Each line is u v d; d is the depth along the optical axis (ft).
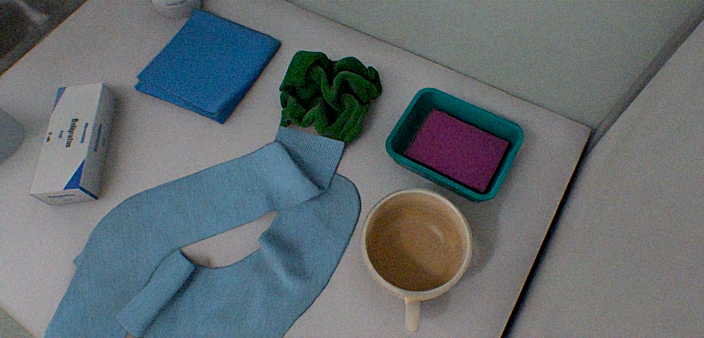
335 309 1.511
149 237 1.660
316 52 1.829
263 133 1.848
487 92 1.860
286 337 1.481
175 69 1.984
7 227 1.738
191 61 1.998
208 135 1.863
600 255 0.943
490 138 1.688
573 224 1.350
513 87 1.818
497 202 1.640
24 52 2.142
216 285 1.569
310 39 2.061
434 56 1.931
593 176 1.414
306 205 1.681
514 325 1.457
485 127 1.731
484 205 1.639
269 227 1.636
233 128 1.870
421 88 1.893
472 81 1.891
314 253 1.596
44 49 2.154
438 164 1.654
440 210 1.517
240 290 1.555
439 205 1.495
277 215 1.671
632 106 1.368
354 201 1.675
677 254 0.616
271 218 1.676
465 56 1.825
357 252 1.594
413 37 1.905
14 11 2.983
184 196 1.735
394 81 1.919
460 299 1.496
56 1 2.814
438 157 1.667
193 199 1.726
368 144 1.789
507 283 1.508
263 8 2.173
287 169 1.688
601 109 1.655
